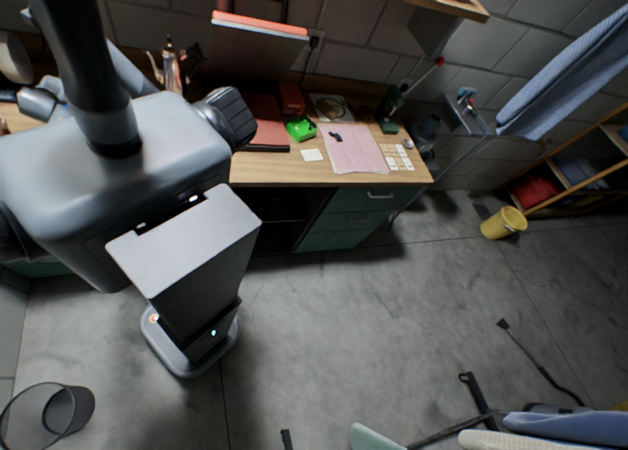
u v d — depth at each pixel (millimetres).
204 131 382
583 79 1505
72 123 331
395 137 1398
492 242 2618
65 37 211
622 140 2165
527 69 1576
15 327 1317
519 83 1661
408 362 1839
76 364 1366
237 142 482
